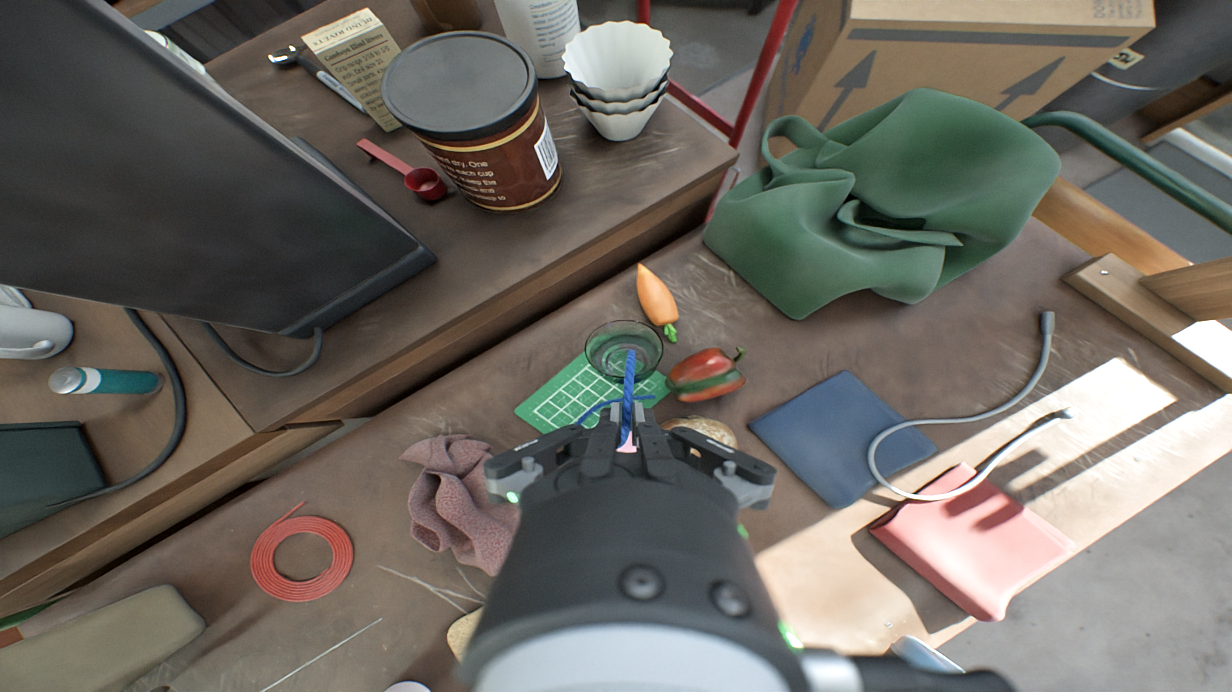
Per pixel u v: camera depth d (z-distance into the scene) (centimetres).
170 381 38.7
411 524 41.7
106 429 38.1
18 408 39.0
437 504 38.5
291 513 45.4
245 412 37.6
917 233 39.3
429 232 40.2
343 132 43.2
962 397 43.7
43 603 49.3
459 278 39.1
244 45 46.3
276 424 38.0
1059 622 106.9
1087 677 104.2
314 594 43.2
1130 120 133.5
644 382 45.6
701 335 46.7
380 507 45.0
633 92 33.0
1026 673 105.1
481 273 39.0
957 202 38.1
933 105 37.9
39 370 39.7
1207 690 102.2
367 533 44.5
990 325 45.0
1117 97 106.5
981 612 37.9
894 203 43.6
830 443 43.0
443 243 39.9
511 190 35.5
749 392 45.1
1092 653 105.1
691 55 147.0
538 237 39.4
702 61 146.2
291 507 45.5
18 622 46.6
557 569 7.3
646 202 39.5
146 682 42.8
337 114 43.7
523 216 40.0
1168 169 46.3
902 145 40.3
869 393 43.6
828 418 43.5
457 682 41.1
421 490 40.2
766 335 46.3
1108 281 43.4
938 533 40.4
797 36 112.9
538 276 40.1
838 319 46.1
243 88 45.1
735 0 150.6
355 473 45.9
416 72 28.4
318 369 38.1
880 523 41.5
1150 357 43.4
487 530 39.2
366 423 46.9
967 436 42.9
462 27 43.3
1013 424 42.9
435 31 41.6
